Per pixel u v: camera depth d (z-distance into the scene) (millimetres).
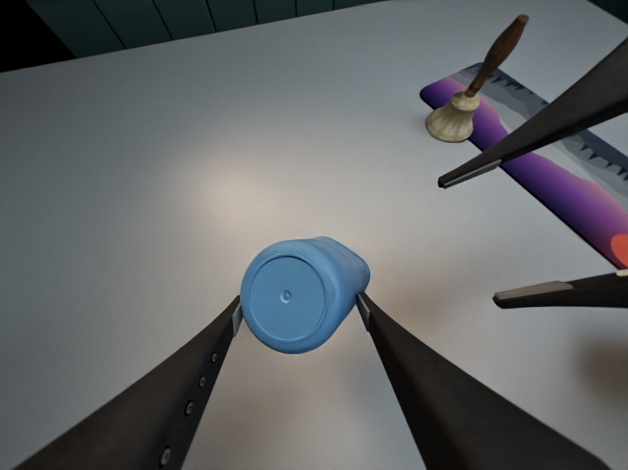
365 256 304
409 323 272
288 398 240
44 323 265
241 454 221
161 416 50
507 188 353
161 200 334
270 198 338
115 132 386
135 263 295
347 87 443
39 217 319
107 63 459
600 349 264
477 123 404
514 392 246
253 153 372
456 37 519
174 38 576
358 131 396
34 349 254
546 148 382
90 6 480
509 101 428
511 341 266
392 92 439
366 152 377
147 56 471
